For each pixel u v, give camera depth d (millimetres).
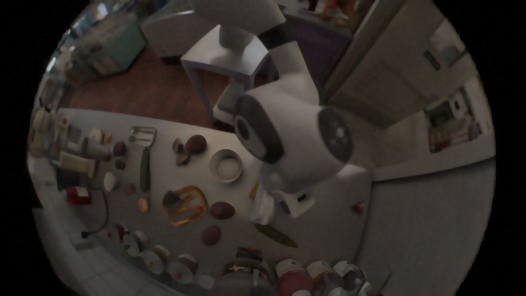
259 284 255
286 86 205
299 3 788
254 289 182
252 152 223
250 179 497
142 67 1581
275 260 452
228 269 314
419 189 277
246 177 497
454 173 141
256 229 469
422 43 322
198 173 489
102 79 1532
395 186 395
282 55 216
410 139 1647
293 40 190
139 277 307
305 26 796
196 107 1487
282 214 483
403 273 208
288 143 179
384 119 1434
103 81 1522
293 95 201
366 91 1160
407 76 706
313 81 231
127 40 1123
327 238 474
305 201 277
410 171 321
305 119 157
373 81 995
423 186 262
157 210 454
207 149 506
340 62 1017
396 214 353
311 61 1157
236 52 600
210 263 434
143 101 1472
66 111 477
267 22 164
